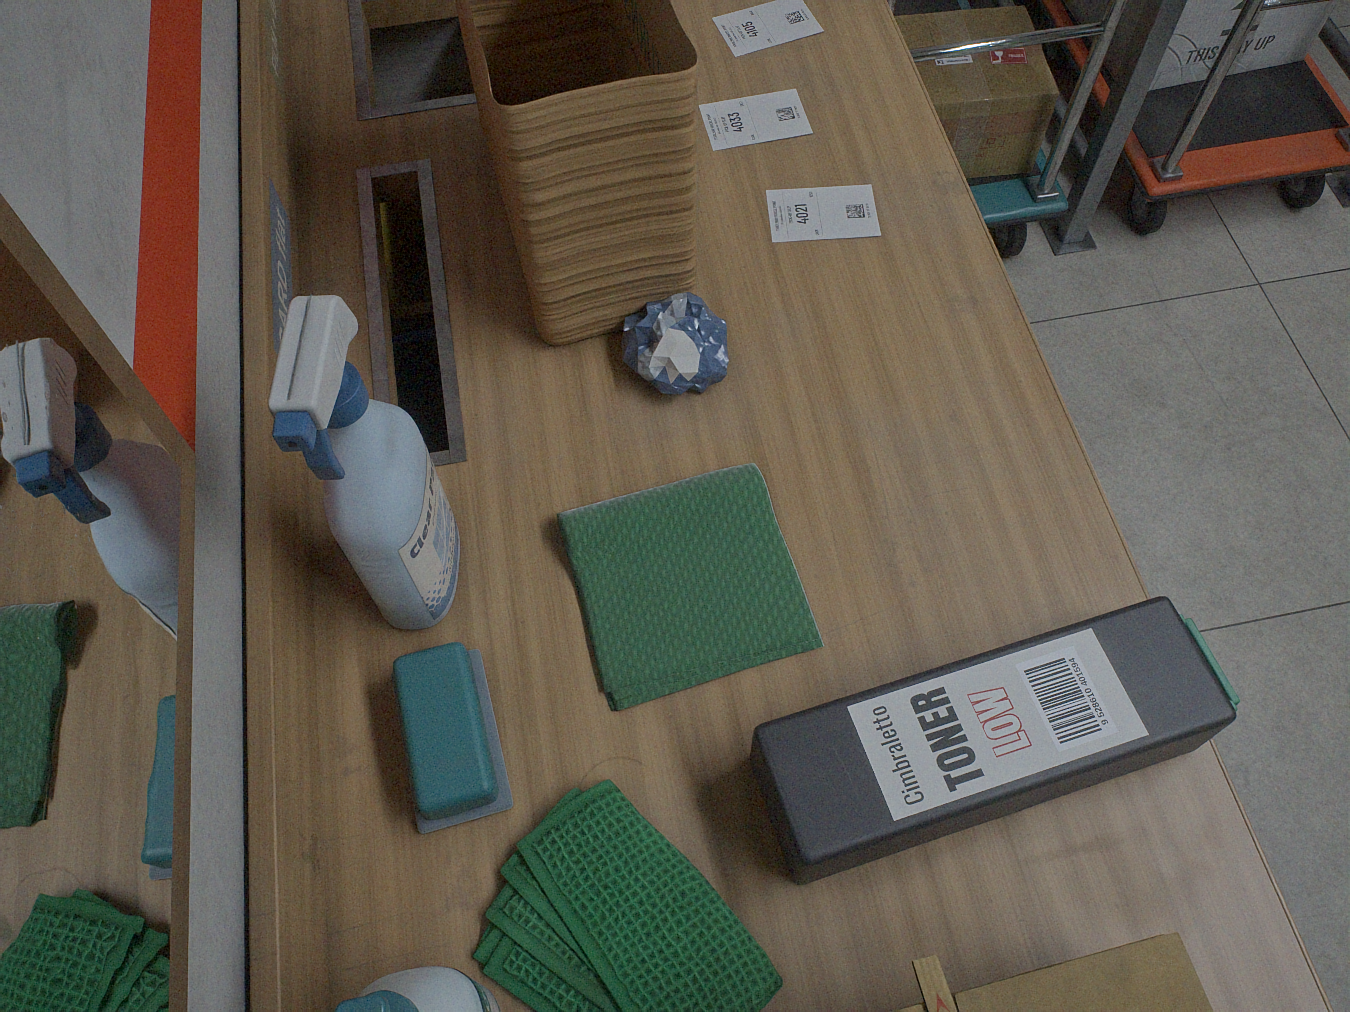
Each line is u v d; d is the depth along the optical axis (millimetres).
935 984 546
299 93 1019
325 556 789
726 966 636
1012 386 851
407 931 666
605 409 846
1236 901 668
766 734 654
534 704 734
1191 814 693
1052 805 697
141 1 696
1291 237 2040
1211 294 1979
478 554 788
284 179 921
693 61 697
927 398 847
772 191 951
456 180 963
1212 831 688
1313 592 1698
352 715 732
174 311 652
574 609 766
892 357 866
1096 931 661
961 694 664
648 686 734
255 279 796
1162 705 659
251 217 825
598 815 678
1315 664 1642
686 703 733
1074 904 668
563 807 683
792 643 746
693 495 788
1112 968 549
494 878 680
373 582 690
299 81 1027
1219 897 669
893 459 821
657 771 711
